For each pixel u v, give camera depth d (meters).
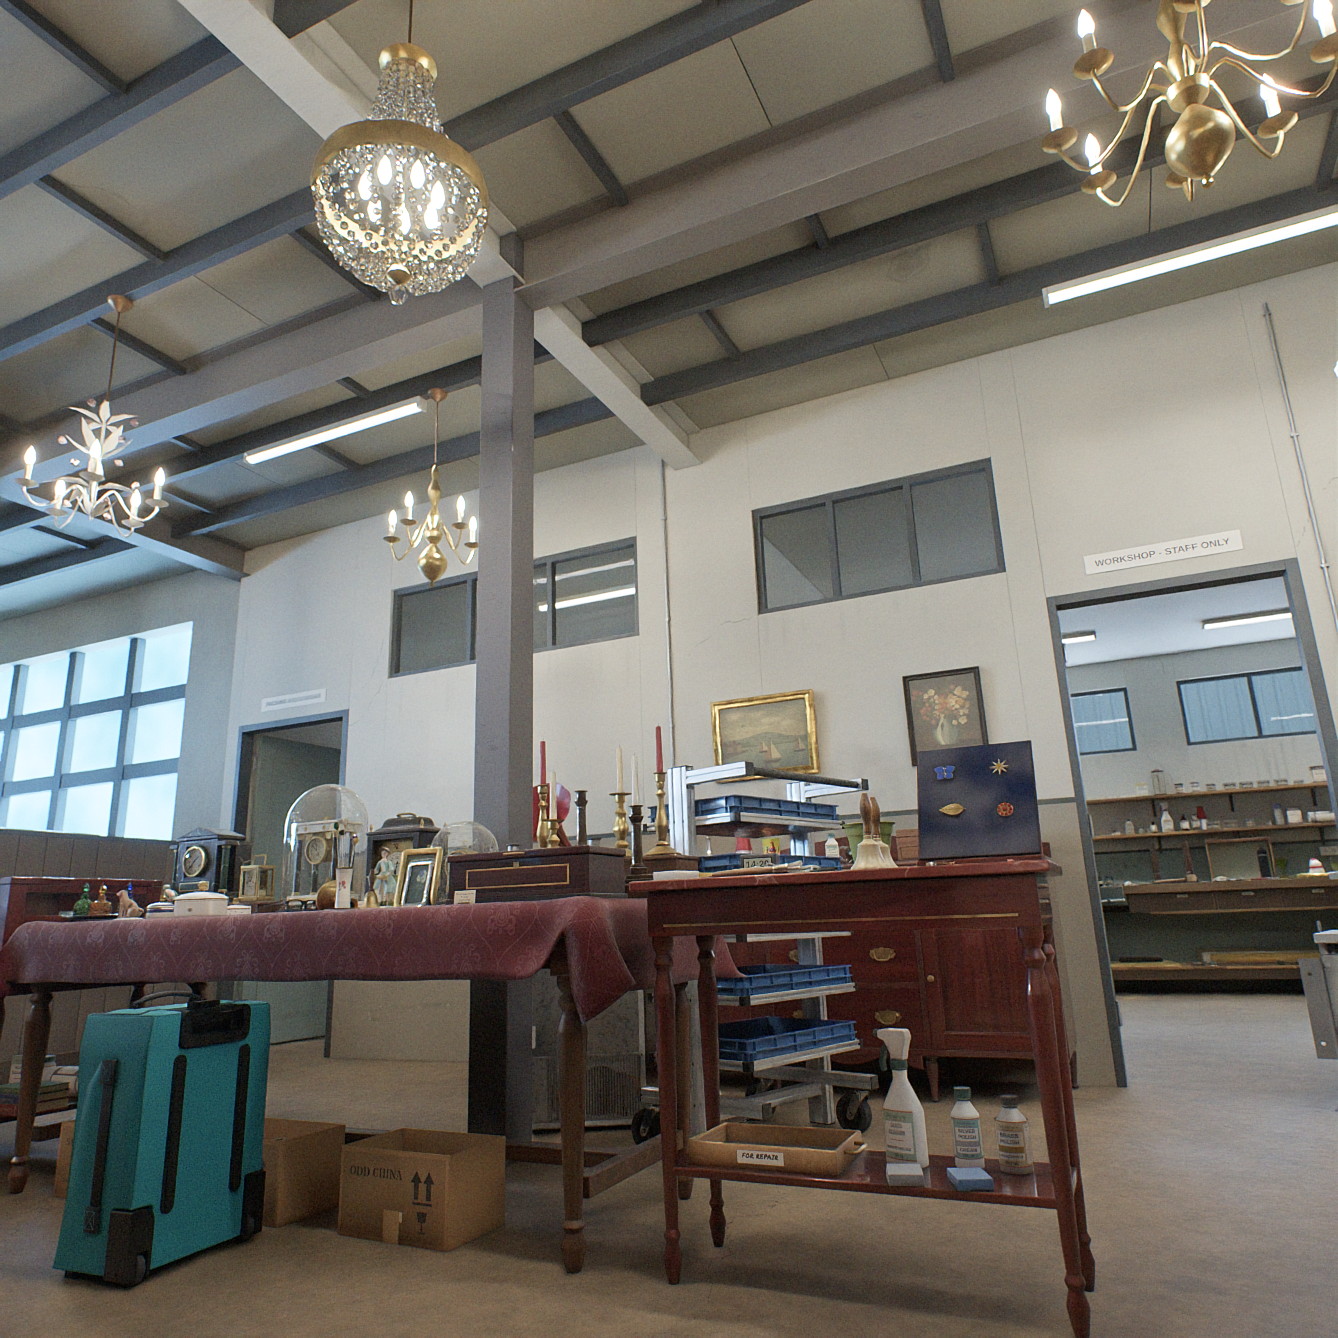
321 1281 2.010
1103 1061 3.883
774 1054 2.926
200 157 3.405
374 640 6.152
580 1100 2.088
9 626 8.168
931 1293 1.837
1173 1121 3.208
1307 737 8.045
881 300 4.331
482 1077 3.022
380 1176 2.290
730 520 5.203
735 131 3.372
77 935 2.831
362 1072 4.940
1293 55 3.145
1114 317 4.516
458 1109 3.850
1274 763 8.107
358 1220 2.292
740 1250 2.110
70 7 2.841
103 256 3.882
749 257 4.019
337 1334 1.743
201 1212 2.177
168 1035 2.161
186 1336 1.757
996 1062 4.051
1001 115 2.983
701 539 5.256
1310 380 4.109
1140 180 3.666
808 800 3.582
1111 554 4.302
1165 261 3.895
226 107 3.203
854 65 3.126
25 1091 2.852
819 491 5.008
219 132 3.302
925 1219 2.278
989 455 4.653
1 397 4.861
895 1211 2.347
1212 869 7.926
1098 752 8.744
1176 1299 1.770
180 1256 2.115
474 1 2.865
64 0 2.819
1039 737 4.266
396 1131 2.524
